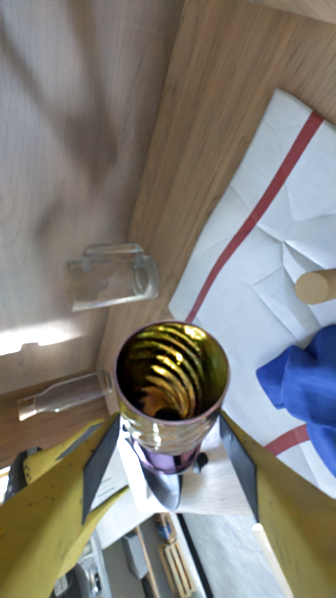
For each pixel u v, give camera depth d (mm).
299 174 200
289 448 248
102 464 115
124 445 767
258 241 243
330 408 196
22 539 59
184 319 379
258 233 241
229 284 286
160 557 2699
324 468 218
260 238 240
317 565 55
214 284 308
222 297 299
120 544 2659
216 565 2131
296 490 77
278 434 257
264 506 85
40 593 62
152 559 2668
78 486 88
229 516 1857
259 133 224
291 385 208
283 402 221
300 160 197
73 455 100
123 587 2468
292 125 198
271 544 80
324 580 52
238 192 254
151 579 2190
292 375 203
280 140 209
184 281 363
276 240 225
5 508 69
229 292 288
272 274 235
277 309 236
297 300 217
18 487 265
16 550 56
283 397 220
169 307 412
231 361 302
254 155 232
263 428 273
